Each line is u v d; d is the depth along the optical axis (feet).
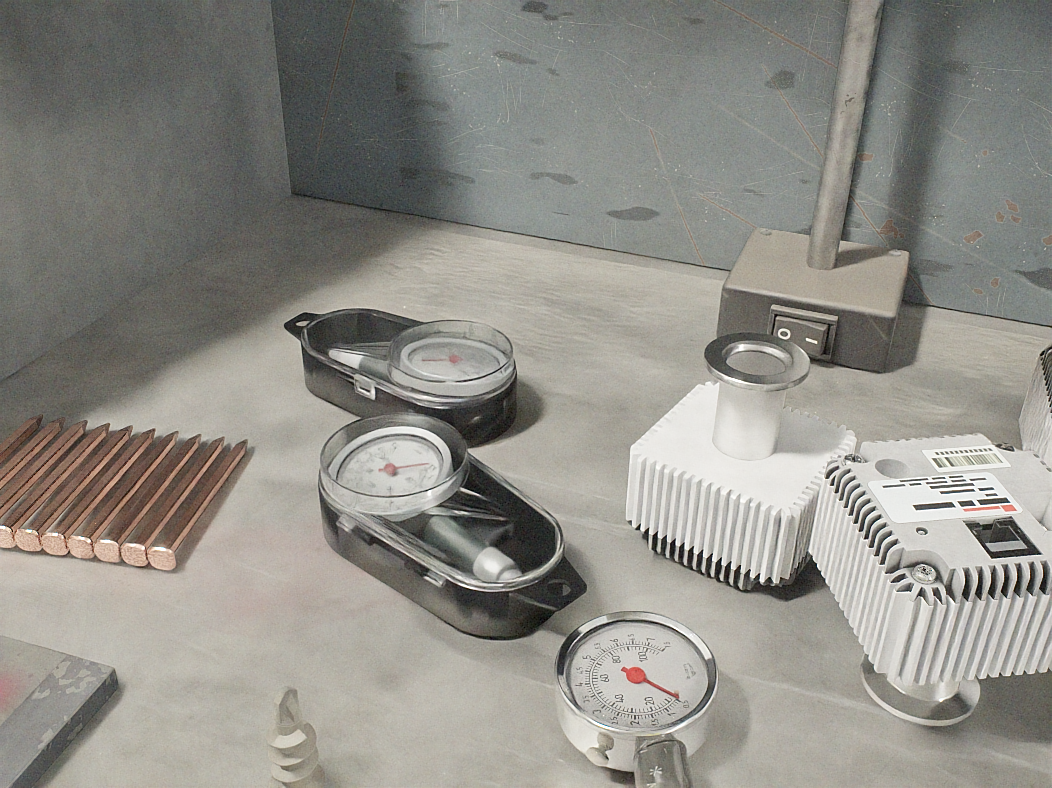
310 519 1.536
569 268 2.228
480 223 2.384
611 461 1.664
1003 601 1.069
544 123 2.214
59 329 1.930
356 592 1.413
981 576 1.056
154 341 1.951
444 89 2.259
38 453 1.660
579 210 2.280
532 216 2.328
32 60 1.752
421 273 2.198
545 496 1.589
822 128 2.016
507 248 2.304
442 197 2.387
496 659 1.318
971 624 1.080
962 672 1.112
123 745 1.203
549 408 1.786
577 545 1.498
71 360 1.891
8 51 1.705
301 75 2.368
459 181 2.352
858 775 1.184
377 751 1.201
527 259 2.261
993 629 1.090
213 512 1.546
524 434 1.722
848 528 1.177
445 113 2.285
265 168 2.413
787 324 1.878
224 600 1.397
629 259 2.268
